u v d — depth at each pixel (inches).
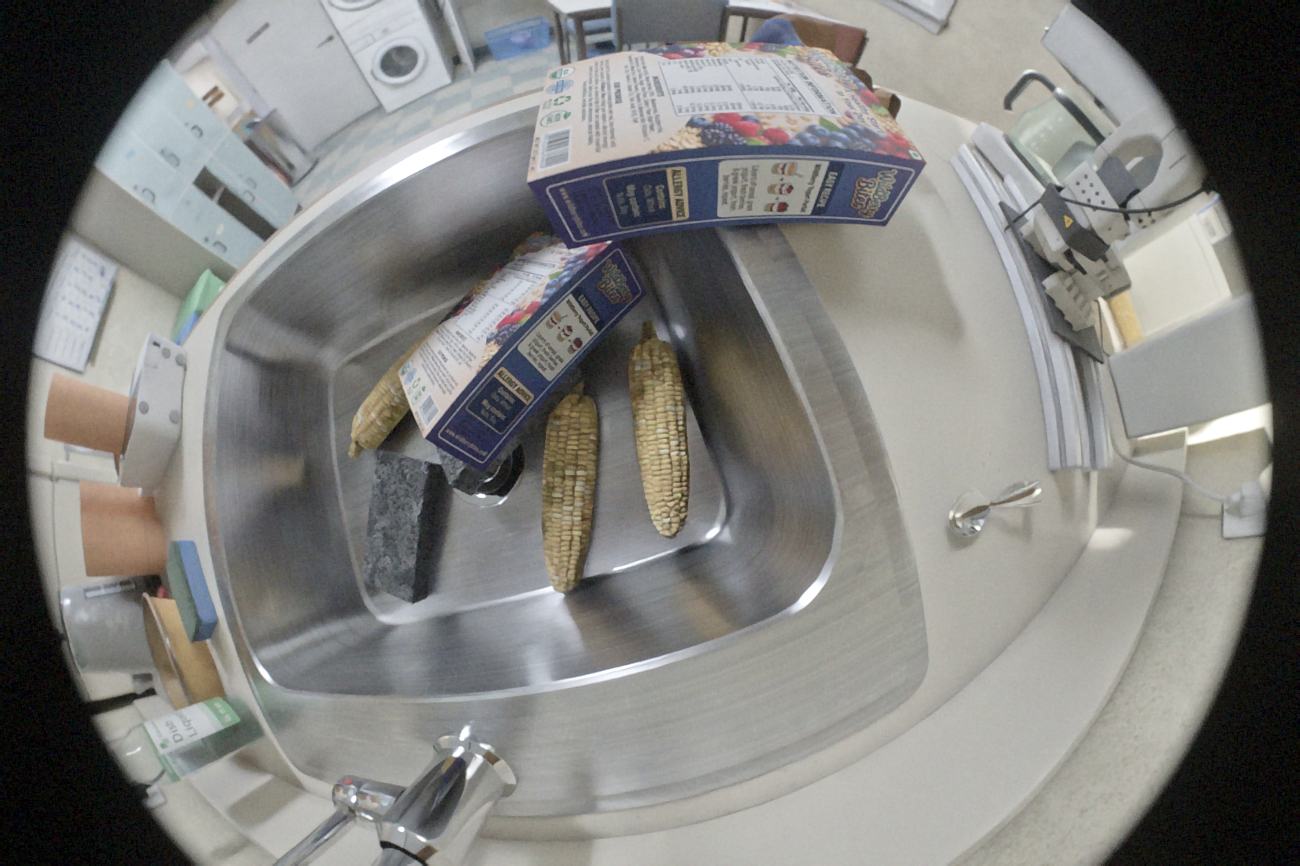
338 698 5.08
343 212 7.17
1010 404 6.32
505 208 10.38
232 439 6.97
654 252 11.61
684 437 11.49
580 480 11.17
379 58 35.98
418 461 11.67
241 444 7.40
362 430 11.29
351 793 2.72
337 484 12.50
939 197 7.43
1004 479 6.02
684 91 4.74
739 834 4.14
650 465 11.28
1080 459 4.87
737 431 9.97
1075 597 4.47
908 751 4.44
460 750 4.69
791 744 5.12
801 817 4.05
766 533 8.91
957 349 6.51
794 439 6.91
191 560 4.94
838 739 5.06
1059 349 5.38
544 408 11.24
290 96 31.45
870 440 6.00
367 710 5.06
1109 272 3.21
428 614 11.81
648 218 6.41
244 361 7.81
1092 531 5.68
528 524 12.45
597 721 5.26
